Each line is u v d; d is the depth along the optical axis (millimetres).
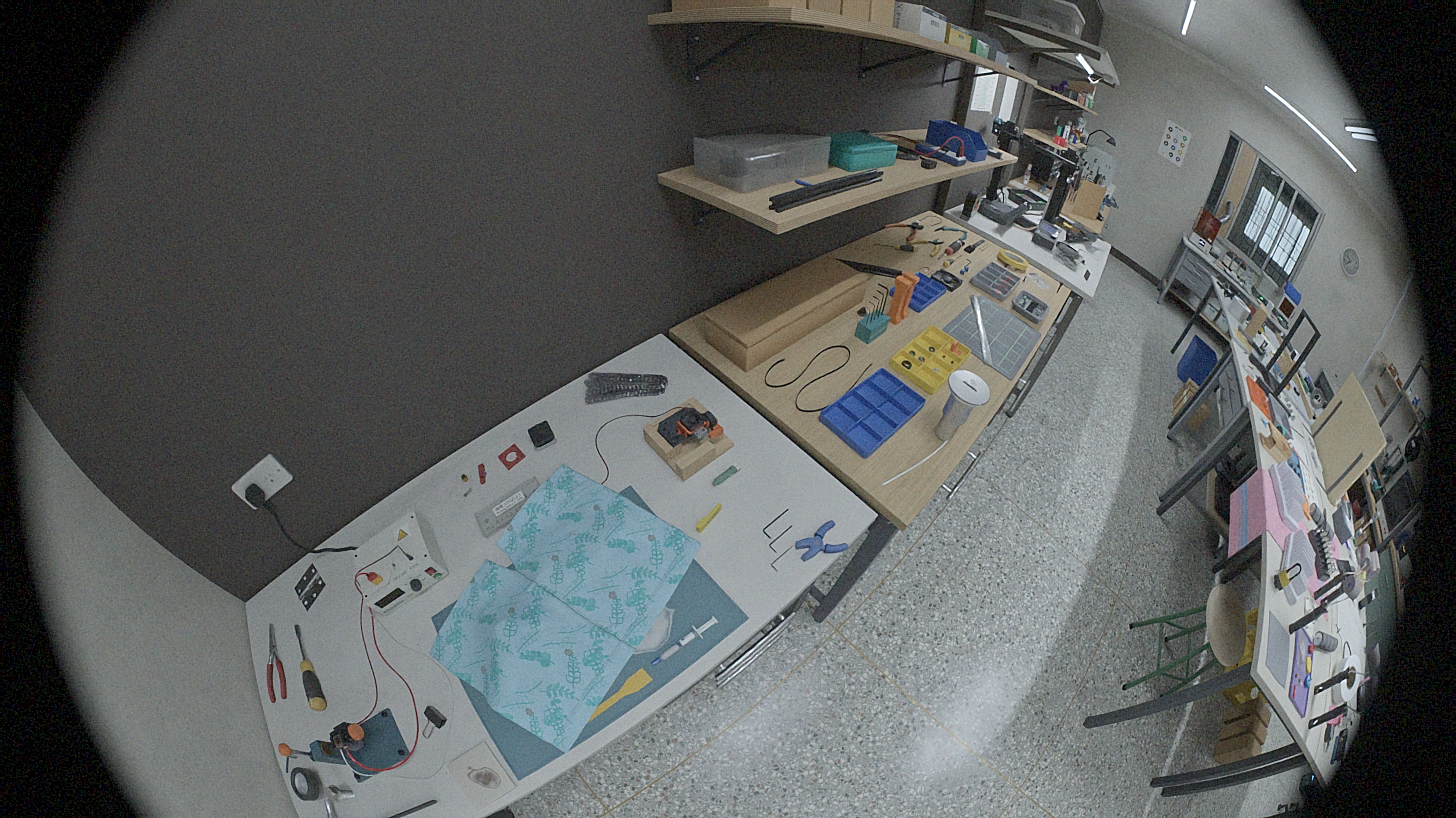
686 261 903
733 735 1035
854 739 1009
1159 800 555
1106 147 2723
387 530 572
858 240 1286
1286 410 787
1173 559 1227
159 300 205
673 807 884
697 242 889
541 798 865
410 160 420
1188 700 507
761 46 645
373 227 437
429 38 322
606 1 433
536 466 739
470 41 363
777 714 1075
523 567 604
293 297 392
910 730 1008
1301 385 896
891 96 963
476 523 660
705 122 701
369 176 390
